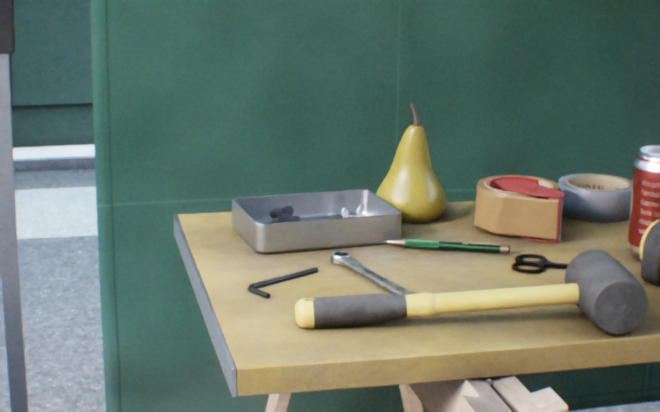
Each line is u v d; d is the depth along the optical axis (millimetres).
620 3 1780
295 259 1355
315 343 1115
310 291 1253
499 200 1433
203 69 1678
